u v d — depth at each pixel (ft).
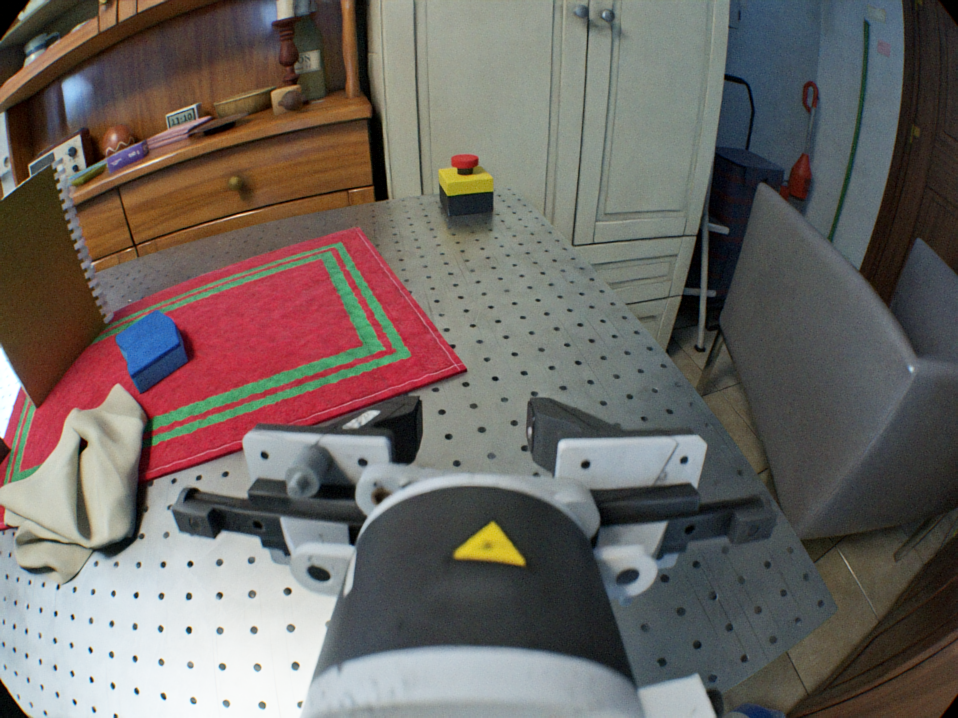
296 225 2.093
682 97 2.805
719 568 0.803
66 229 1.126
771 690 2.111
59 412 1.074
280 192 2.719
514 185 2.966
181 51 2.600
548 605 0.190
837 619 2.405
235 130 2.351
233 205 2.646
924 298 2.481
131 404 1.055
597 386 1.231
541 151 2.852
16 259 0.884
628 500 0.368
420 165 2.687
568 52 2.412
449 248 1.840
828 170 5.069
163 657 0.597
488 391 1.218
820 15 3.713
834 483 1.801
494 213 2.123
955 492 1.731
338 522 0.358
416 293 1.582
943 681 0.587
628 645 0.699
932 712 0.532
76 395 1.144
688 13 2.329
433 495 0.279
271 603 0.749
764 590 0.744
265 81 3.145
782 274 2.590
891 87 3.198
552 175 3.005
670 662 0.660
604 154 2.998
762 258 2.898
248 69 3.006
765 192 2.817
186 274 1.775
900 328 1.473
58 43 1.356
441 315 1.497
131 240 2.461
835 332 1.948
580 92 2.622
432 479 0.300
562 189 3.078
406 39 2.120
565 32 2.312
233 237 2.044
